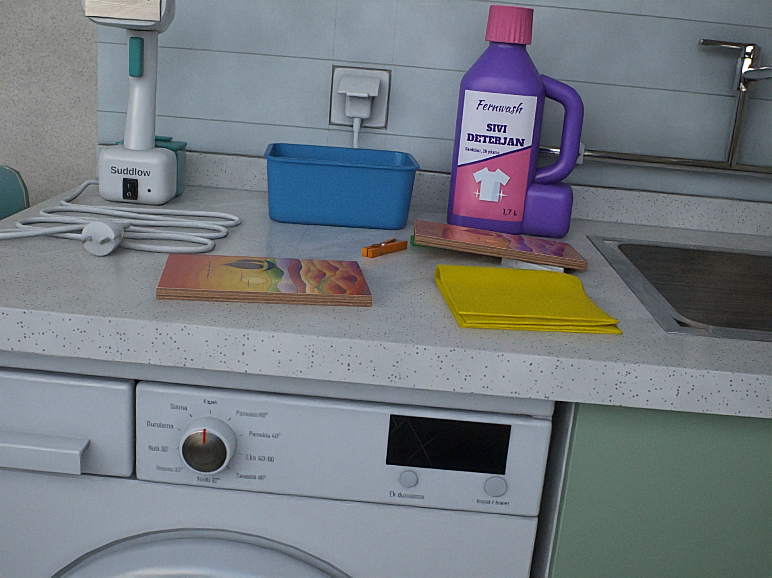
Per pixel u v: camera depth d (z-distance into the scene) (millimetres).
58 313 726
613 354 740
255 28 1266
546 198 1148
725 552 805
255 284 815
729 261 1176
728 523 797
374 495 816
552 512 838
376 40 1265
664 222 1311
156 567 805
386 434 799
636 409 770
